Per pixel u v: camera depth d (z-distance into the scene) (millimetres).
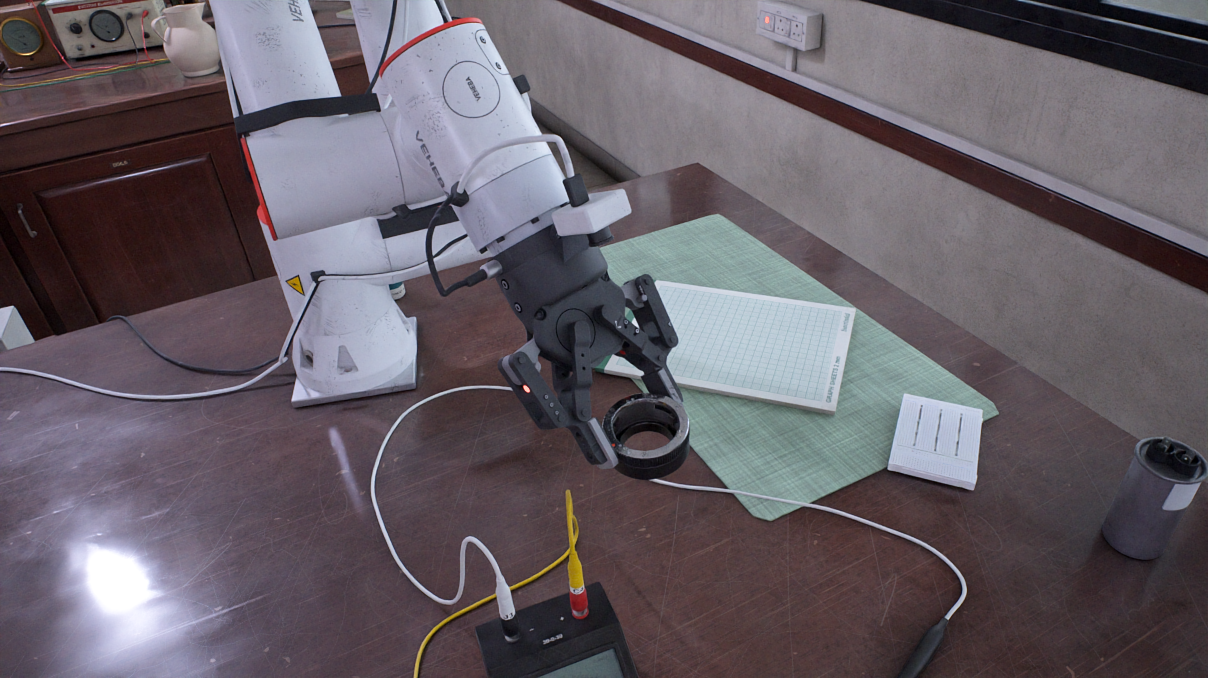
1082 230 1555
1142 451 660
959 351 942
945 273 1938
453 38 506
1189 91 1308
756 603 675
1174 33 1309
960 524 731
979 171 1738
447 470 830
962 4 1651
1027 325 1762
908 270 2051
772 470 800
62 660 666
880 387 894
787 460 810
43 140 1962
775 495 772
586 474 813
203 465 857
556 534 751
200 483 834
